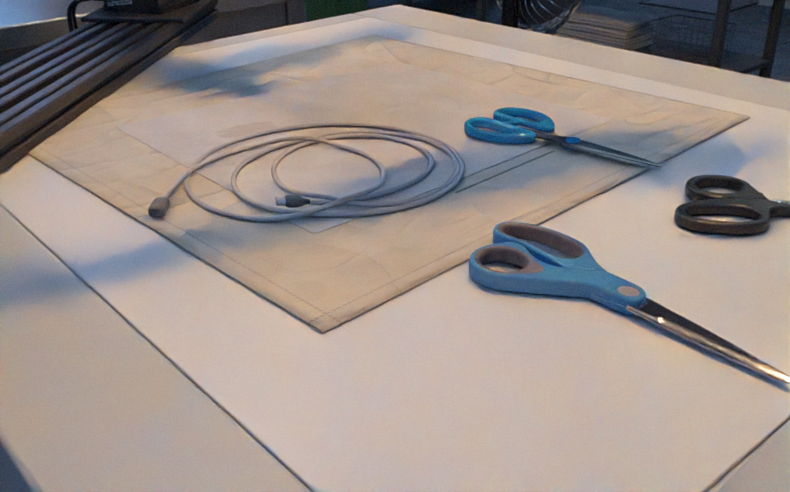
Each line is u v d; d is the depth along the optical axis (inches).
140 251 21.30
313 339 17.42
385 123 29.60
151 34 38.55
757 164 25.42
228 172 25.79
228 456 14.22
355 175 25.28
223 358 16.89
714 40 123.79
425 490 13.39
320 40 41.74
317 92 33.28
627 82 33.66
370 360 16.68
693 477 13.49
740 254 20.26
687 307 18.15
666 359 16.44
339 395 15.69
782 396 15.29
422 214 22.69
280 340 17.42
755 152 26.33
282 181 25.01
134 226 22.66
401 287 19.07
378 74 35.43
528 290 18.73
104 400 15.72
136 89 34.71
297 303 18.56
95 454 14.36
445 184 24.12
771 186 23.90
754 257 20.11
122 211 23.51
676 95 31.91
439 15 46.27
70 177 25.74
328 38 42.08
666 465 13.75
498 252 19.94
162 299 19.08
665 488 13.28
